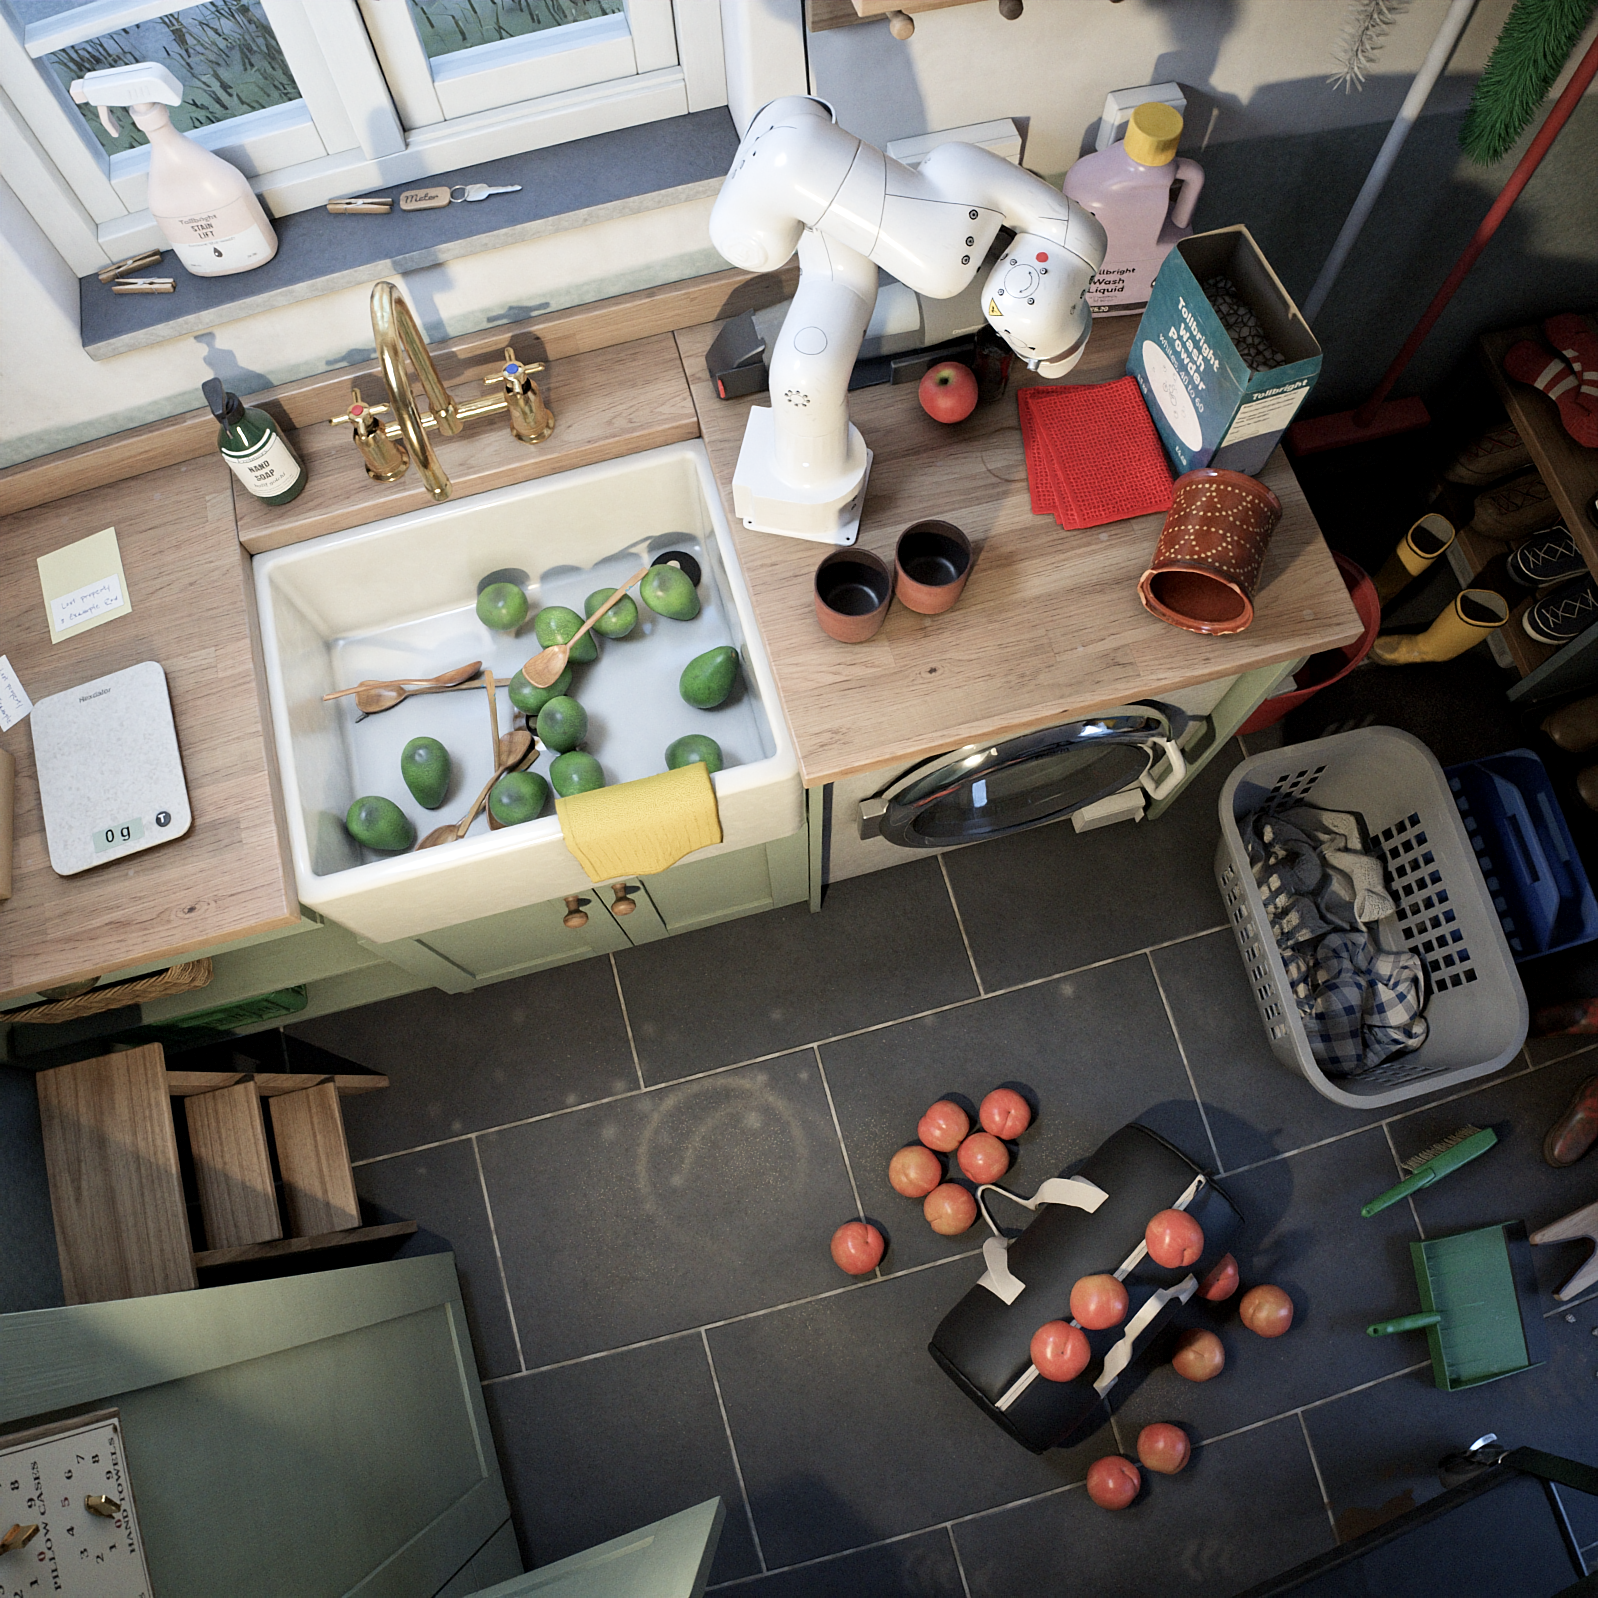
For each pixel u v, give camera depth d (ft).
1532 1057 7.009
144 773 4.552
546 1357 6.695
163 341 4.452
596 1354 6.703
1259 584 4.718
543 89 4.320
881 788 5.938
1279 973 6.342
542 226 4.413
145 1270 5.144
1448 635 7.269
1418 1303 6.622
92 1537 2.738
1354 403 7.374
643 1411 6.598
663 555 5.736
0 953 4.416
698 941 7.383
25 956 4.411
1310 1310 6.640
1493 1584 5.593
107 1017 5.948
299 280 4.333
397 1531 4.750
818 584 4.562
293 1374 4.303
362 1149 7.064
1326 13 4.346
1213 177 5.128
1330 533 8.080
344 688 5.607
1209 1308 6.668
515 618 5.458
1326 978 7.087
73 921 4.447
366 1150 7.062
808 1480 6.465
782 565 4.794
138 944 4.414
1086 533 4.802
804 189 3.208
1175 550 4.389
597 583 5.731
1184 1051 7.105
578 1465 6.518
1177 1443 6.223
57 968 4.394
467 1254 6.873
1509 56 4.364
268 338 4.608
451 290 4.657
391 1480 4.867
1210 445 4.544
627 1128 7.067
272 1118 6.483
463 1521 5.457
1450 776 7.289
